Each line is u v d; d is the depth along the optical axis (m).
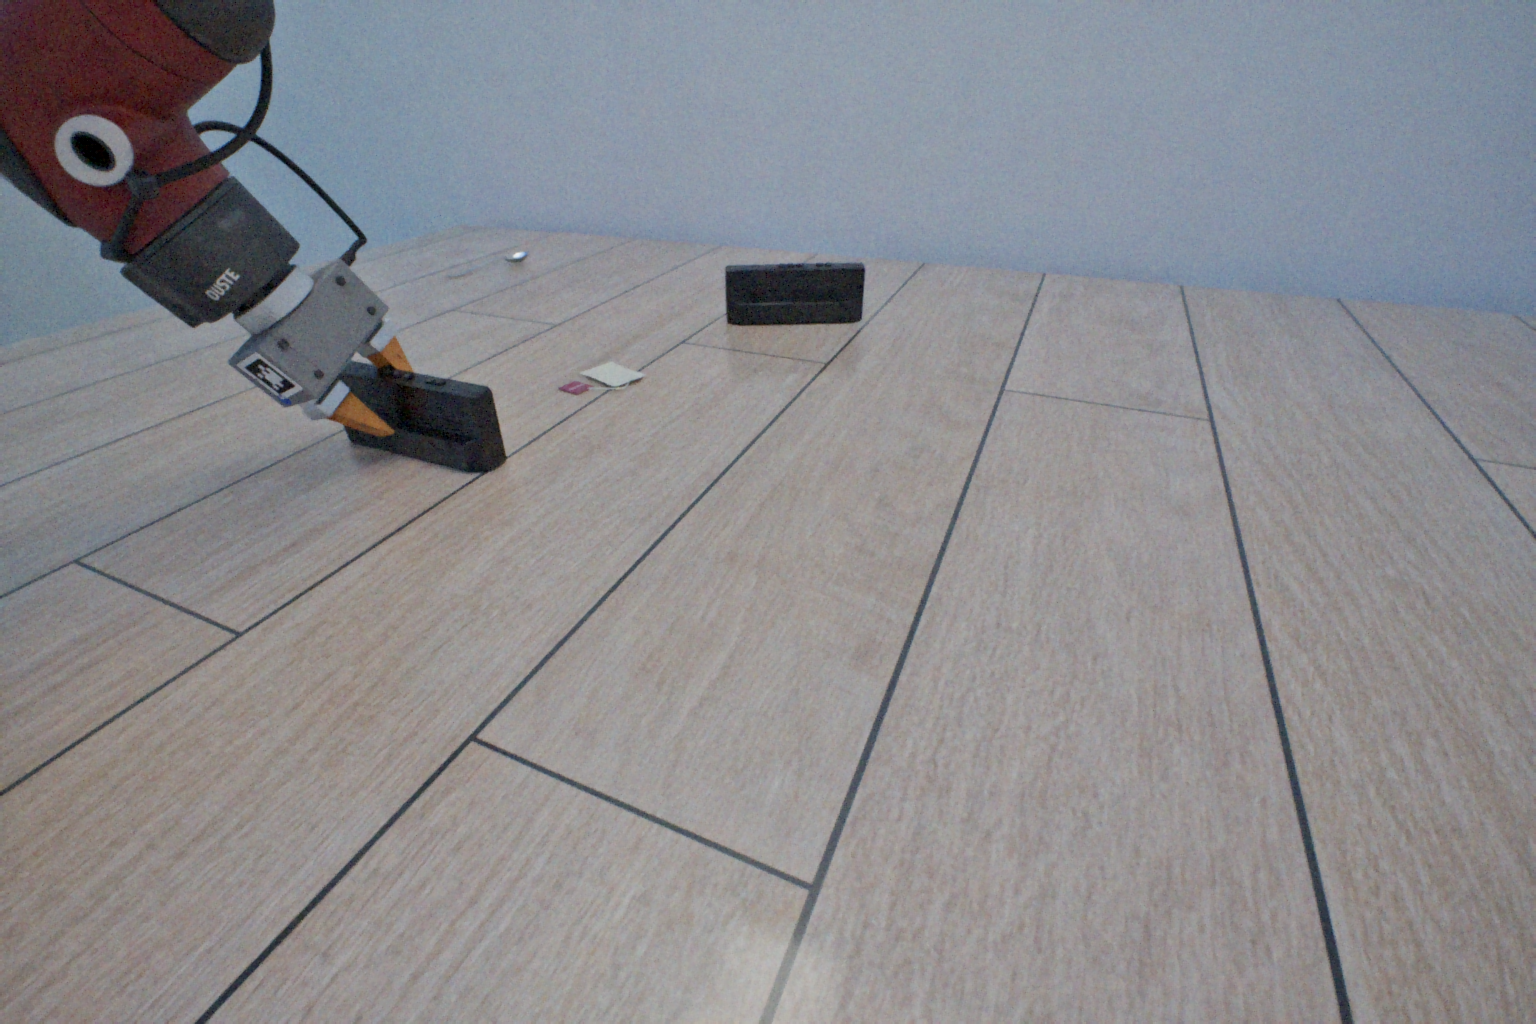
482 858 0.272
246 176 1.626
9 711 0.340
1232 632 0.369
